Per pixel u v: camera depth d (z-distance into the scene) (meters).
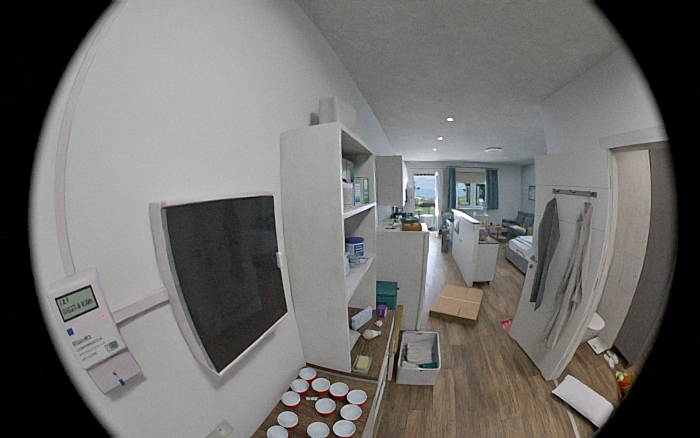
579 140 0.839
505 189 6.400
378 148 2.743
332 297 0.711
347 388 0.642
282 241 0.722
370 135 2.224
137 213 0.228
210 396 0.303
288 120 0.718
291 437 0.403
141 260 0.232
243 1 0.318
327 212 0.666
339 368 0.770
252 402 0.441
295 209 0.699
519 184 6.172
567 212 1.037
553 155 1.139
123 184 0.192
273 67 0.573
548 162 1.224
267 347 0.585
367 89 1.745
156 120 0.238
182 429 0.163
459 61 1.081
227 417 0.320
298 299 0.758
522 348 1.398
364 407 0.572
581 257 0.794
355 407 0.545
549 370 0.849
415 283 2.074
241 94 0.464
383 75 1.458
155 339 0.222
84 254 0.105
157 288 0.260
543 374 0.901
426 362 1.511
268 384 0.545
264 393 0.511
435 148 4.633
